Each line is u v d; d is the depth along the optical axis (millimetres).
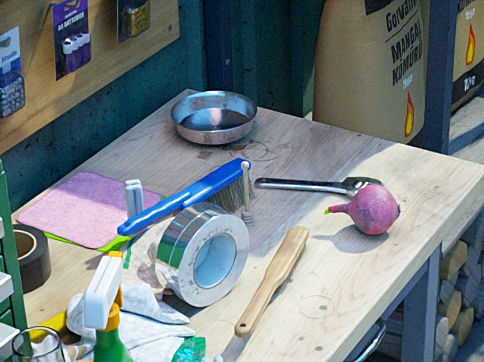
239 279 1721
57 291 1710
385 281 1705
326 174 1963
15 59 1765
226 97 2138
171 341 1540
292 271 1734
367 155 2012
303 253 1761
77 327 1554
